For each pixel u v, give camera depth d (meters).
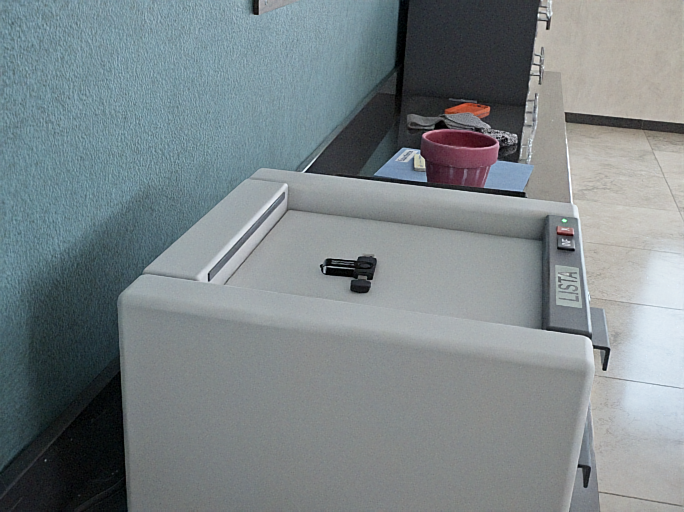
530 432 0.630
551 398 0.617
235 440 0.689
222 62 1.100
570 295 0.707
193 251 0.751
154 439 0.706
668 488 2.181
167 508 0.729
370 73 2.166
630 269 3.517
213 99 1.085
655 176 4.799
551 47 5.768
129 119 0.859
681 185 4.663
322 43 1.620
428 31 2.476
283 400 0.666
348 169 1.822
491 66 2.474
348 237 0.885
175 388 0.683
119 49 0.818
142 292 0.670
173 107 0.964
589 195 4.410
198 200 1.079
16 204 0.681
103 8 0.777
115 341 0.894
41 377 0.754
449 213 0.919
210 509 0.720
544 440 0.630
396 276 0.800
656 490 2.171
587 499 0.839
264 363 0.657
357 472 0.675
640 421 2.463
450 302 0.754
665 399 2.583
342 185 0.947
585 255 3.635
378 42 2.223
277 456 0.686
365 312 0.658
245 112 1.219
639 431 2.415
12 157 0.667
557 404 0.617
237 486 0.705
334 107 1.799
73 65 0.739
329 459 0.676
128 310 0.666
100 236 0.830
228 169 1.178
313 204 0.949
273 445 0.683
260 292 0.681
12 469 0.707
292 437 0.676
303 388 0.658
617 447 2.337
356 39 1.934
